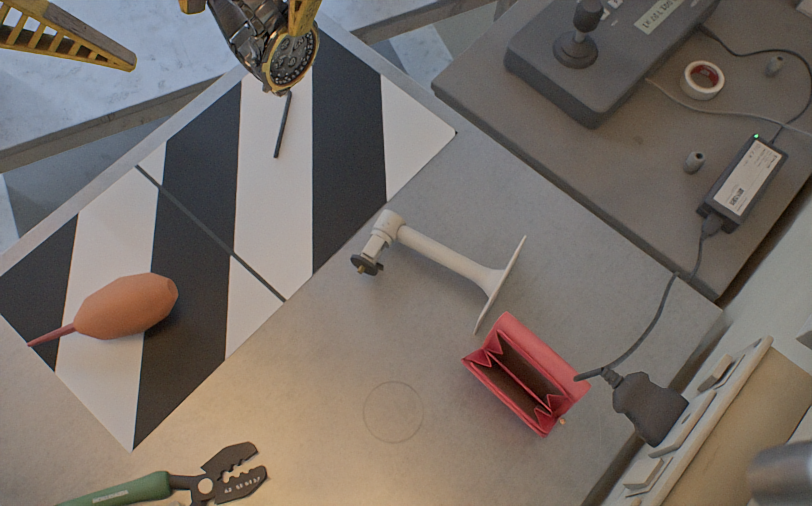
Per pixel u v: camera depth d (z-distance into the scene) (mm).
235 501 634
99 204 751
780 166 848
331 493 639
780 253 770
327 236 742
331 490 640
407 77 830
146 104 995
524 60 893
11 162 981
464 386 681
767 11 988
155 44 1029
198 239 737
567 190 882
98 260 725
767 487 139
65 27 372
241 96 812
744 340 617
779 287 647
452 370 687
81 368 679
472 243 744
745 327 652
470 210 760
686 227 847
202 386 675
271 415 666
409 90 822
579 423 669
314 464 648
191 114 801
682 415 397
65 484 636
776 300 619
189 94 1018
